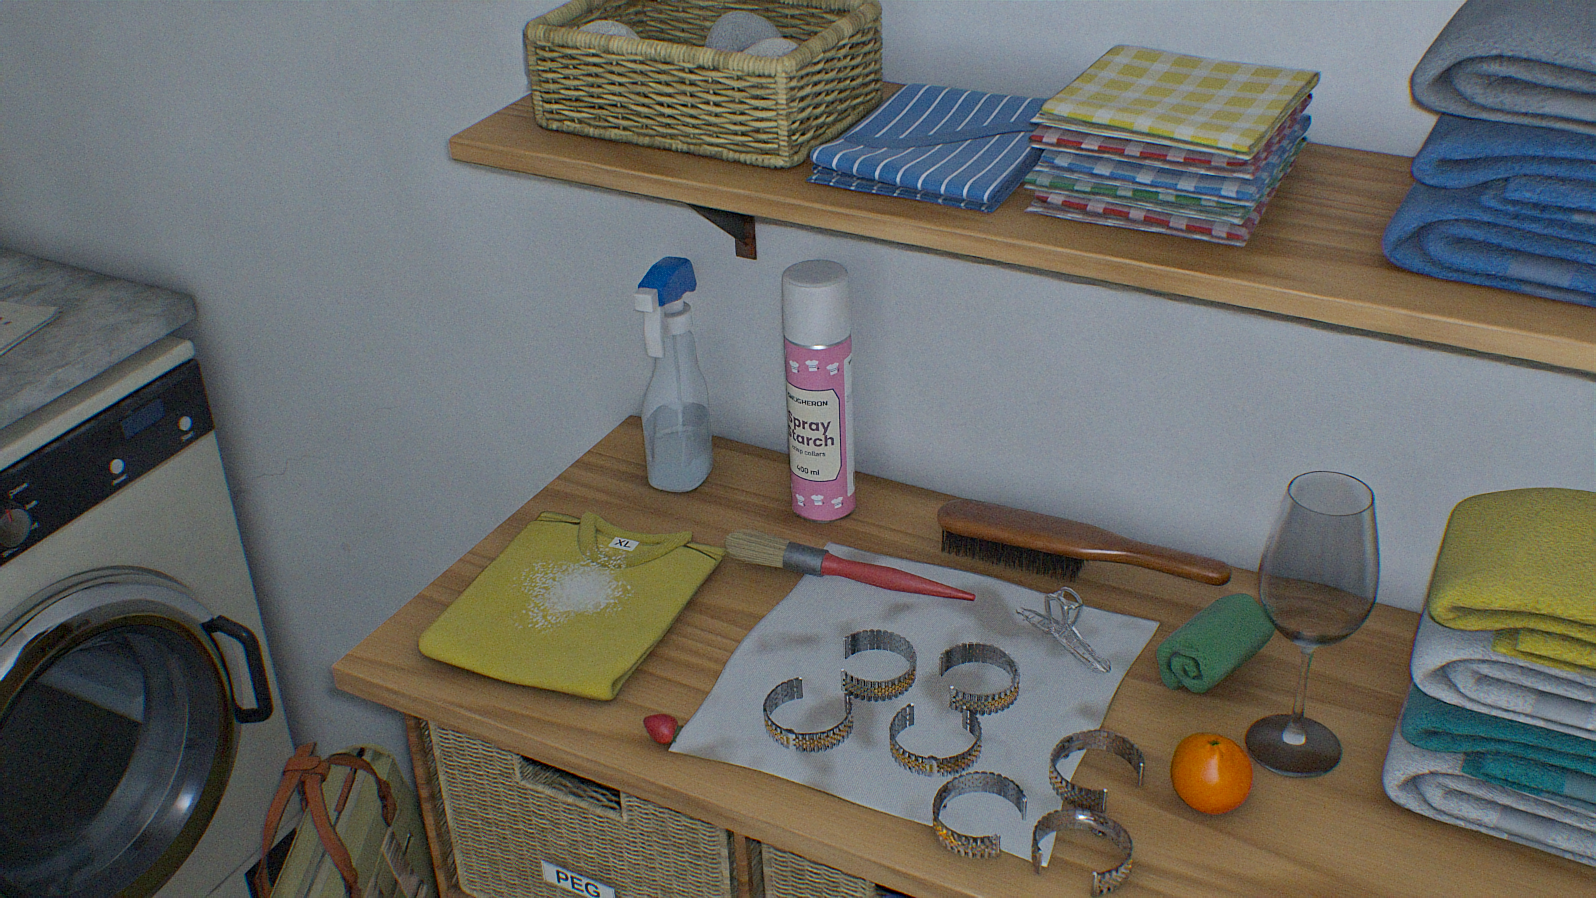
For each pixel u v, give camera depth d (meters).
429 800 1.540
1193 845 1.226
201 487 2.107
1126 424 1.497
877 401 1.617
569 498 1.643
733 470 1.674
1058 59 1.364
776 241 1.584
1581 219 1.026
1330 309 1.085
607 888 1.465
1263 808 1.254
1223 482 1.478
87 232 2.073
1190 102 1.177
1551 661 1.128
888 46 1.432
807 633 1.451
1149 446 1.497
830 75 1.307
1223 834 1.234
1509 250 1.075
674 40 1.474
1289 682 1.373
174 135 1.913
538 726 1.364
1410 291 1.083
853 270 1.558
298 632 2.267
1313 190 1.220
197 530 2.117
